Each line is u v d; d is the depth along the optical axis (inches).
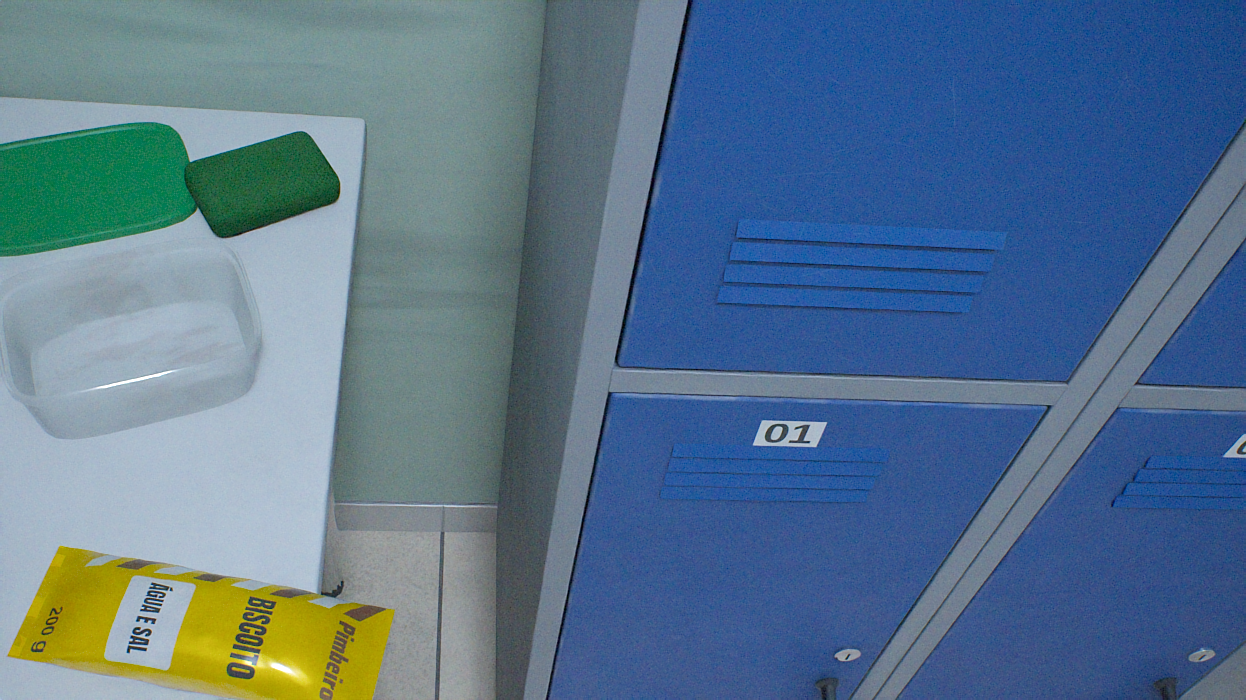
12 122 39.65
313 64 41.02
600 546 32.25
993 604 36.28
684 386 26.87
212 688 27.51
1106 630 38.17
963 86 20.60
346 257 37.72
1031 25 19.68
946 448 29.42
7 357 33.81
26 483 31.41
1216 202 23.18
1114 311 25.81
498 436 58.84
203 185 37.08
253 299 36.21
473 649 61.24
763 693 40.62
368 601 62.20
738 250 23.41
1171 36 20.01
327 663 27.89
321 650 27.92
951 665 39.65
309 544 31.31
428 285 50.04
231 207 36.80
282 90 41.81
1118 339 26.39
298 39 40.20
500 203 46.59
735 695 40.62
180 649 27.23
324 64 41.05
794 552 33.09
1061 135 21.61
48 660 27.30
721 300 24.46
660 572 33.57
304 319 35.96
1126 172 22.42
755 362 26.32
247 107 42.30
